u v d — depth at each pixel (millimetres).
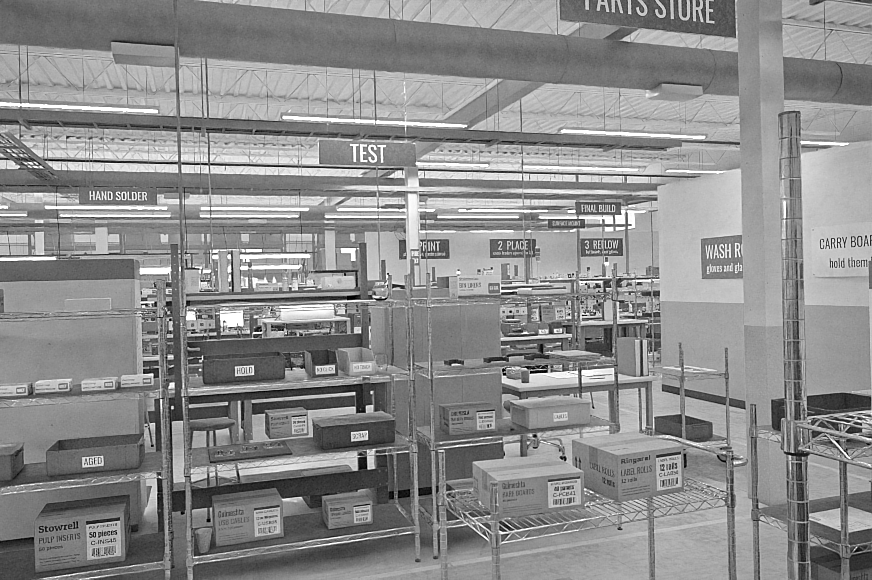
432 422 3951
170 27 4959
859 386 6683
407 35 5494
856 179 6652
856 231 6653
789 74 6686
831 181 6913
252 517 3745
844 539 2568
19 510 4295
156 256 10696
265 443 3994
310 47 5298
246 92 11067
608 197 15444
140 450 3622
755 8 4696
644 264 17877
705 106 12805
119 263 4472
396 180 13903
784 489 4734
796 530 890
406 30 5502
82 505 3629
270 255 11217
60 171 12057
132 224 15617
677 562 3824
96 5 4803
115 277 4465
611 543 4122
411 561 3934
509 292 10281
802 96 6900
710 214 8549
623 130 9902
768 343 4692
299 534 3833
